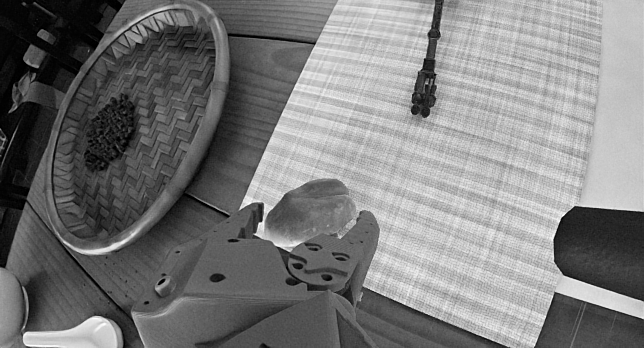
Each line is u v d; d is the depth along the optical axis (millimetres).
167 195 196
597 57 152
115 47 303
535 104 160
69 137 302
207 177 227
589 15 159
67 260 269
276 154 208
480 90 173
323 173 194
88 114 310
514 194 154
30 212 322
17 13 953
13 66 2375
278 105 222
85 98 311
